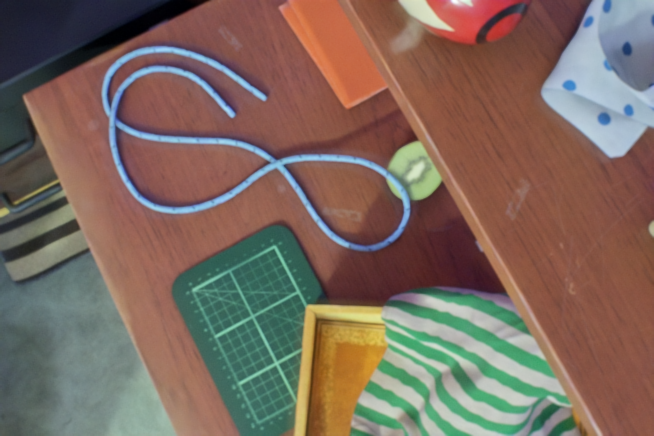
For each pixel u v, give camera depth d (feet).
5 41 2.927
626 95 1.384
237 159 2.613
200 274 2.511
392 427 2.319
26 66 2.900
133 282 2.518
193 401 2.427
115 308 5.126
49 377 5.023
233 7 2.748
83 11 2.952
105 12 2.949
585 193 1.389
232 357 2.448
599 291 1.346
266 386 2.425
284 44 2.711
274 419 2.401
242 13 2.742
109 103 2.667
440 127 1.421
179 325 2.484
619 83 1.379
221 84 2.678
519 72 1.445
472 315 2.134
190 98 2.667
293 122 2.642
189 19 2.739
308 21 2.707
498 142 1.413
